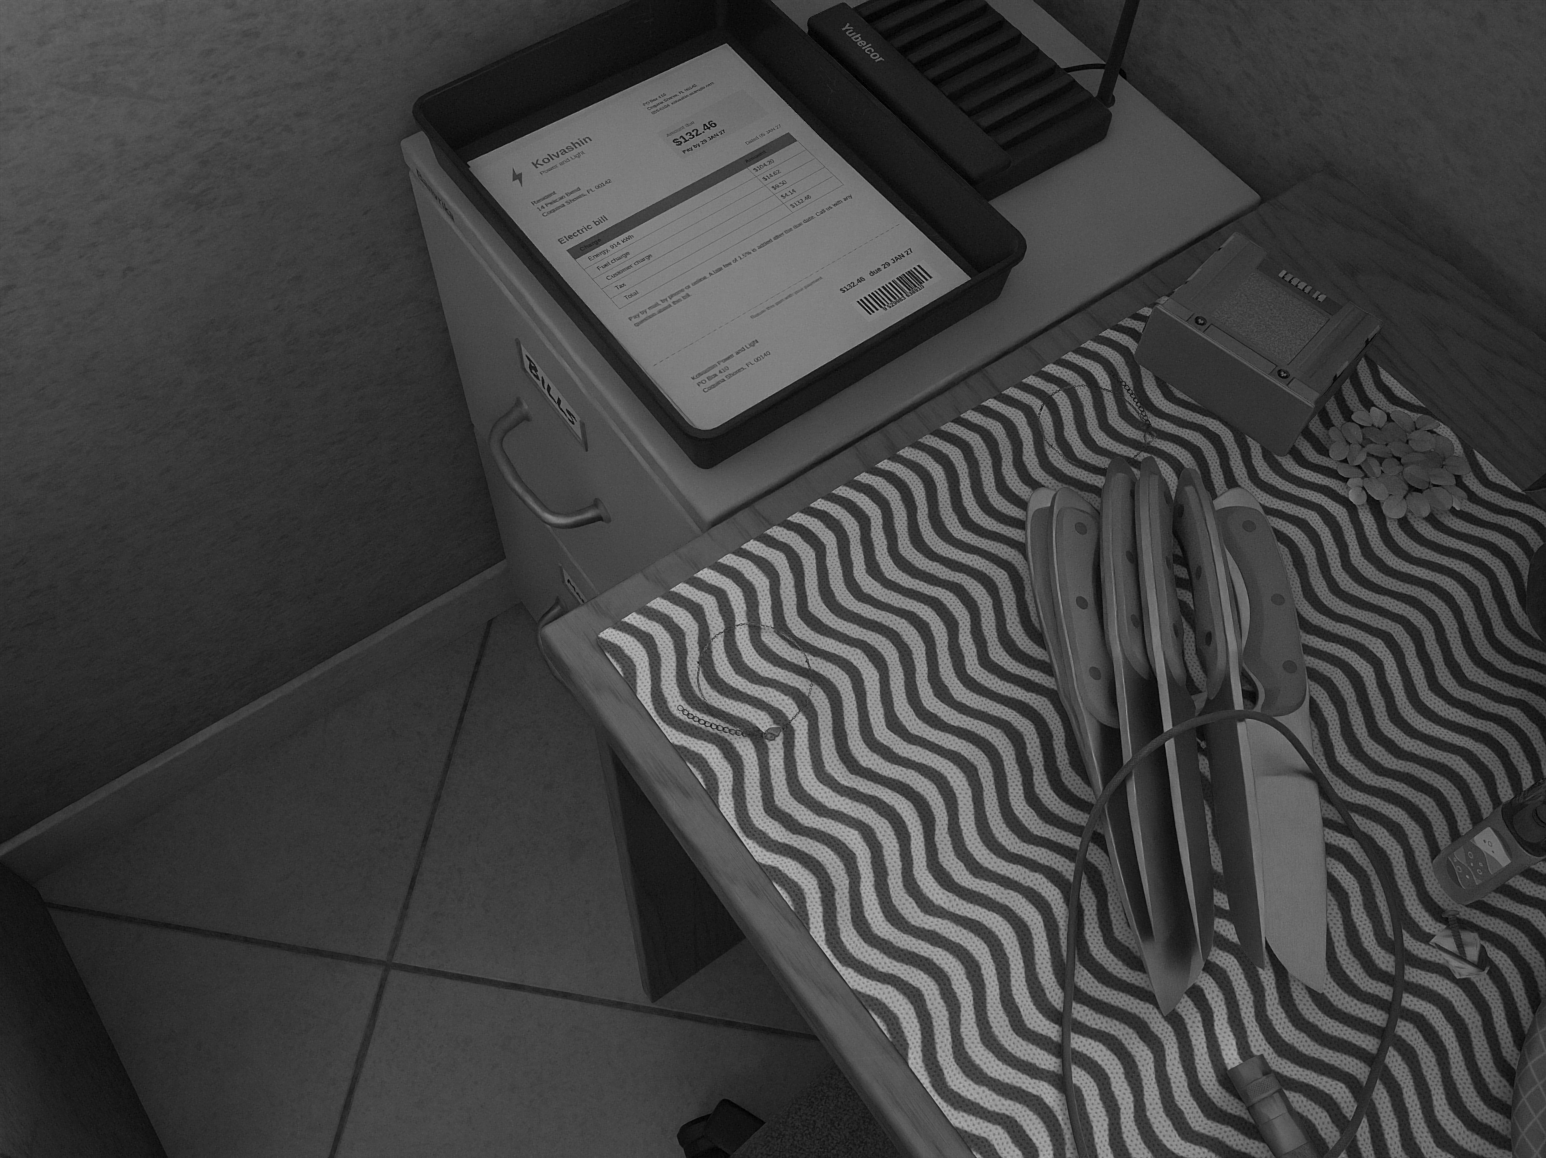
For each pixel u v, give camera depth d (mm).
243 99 923
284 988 1386
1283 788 708
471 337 1118
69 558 1136
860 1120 899
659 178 984
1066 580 732
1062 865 694
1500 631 768
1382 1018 664
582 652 743
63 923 1409
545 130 1004
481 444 1298
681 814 701
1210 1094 644
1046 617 746
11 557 1097
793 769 714
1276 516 799
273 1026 1368
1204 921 661
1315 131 996
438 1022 1375
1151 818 673
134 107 880
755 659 743
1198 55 1050
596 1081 1354
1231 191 1005
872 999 659
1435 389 849
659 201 973
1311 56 967
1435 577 783
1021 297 950
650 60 1044
